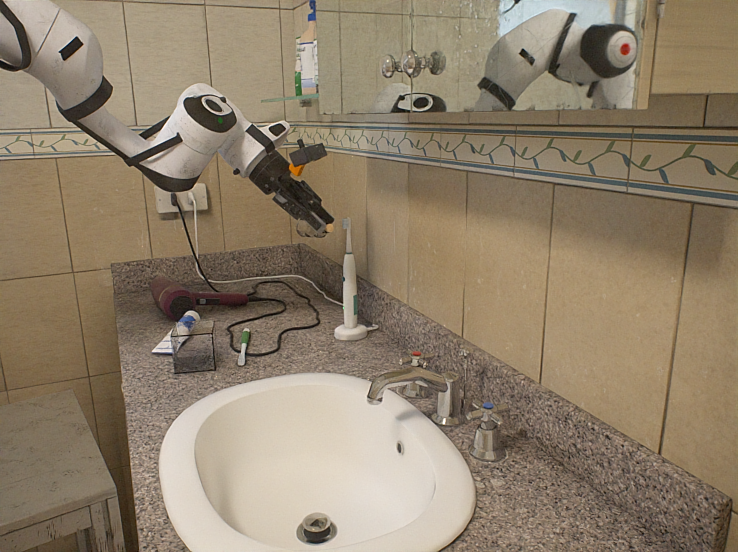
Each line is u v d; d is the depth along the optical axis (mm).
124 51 1507
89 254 1588
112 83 1514
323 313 1430
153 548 662
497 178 887
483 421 814
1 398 1586
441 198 1041
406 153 1138
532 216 824
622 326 699
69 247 1567
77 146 1515
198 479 771
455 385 896
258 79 1653
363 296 1375
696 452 627
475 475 782
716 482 610
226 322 1382
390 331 1260
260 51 1638
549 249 803
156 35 1528
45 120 1475
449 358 1043
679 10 461
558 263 787
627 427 711
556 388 821
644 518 678
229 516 899
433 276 1101
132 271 1622
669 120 609
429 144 1054
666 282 636
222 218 1708
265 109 1680
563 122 747
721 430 597
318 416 1044
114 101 1525
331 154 1509
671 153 610
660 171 625
